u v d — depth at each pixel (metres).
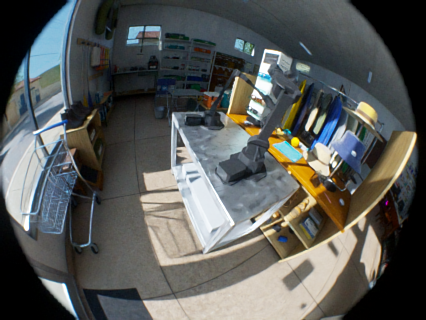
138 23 2.112
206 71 3.990
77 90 1.018
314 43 2.237
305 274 0.670
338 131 0.853
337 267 0.597
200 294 0.587
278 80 0.332
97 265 0.511
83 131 0.879
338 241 0.902
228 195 0.508
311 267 0.718
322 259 0.761
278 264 0.811
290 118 1.298
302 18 1.282
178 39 2.786
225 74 4.610
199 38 3.345
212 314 0.442
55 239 0.328
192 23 2.829
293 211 0.841
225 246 0.952
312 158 0.720
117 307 0.286
